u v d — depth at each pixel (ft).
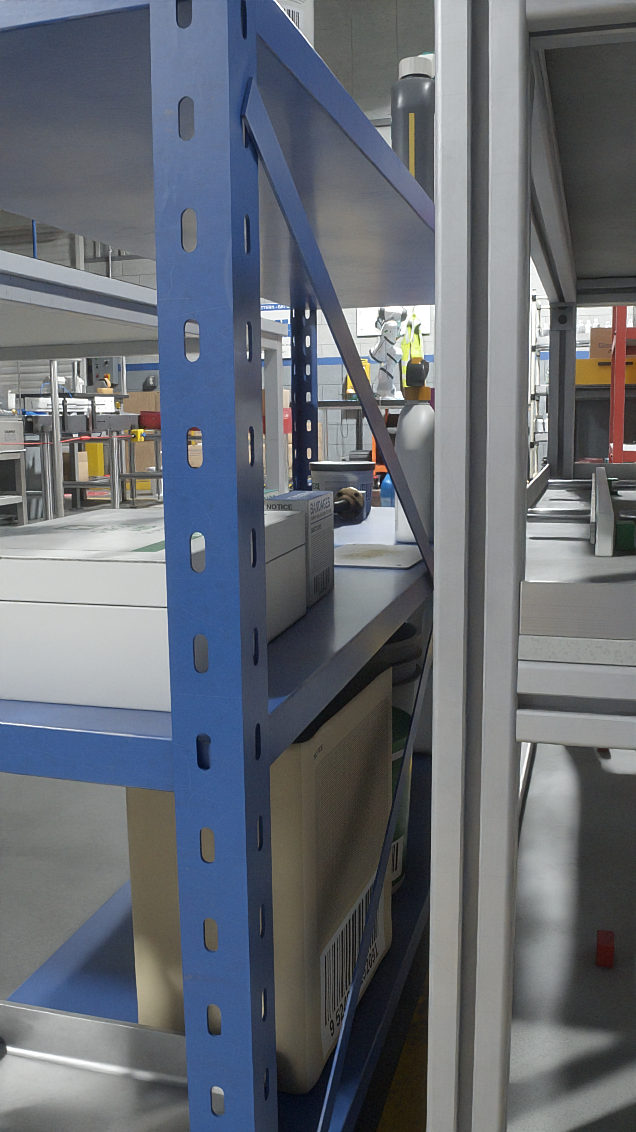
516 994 2.362
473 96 1.365
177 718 1.551
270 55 1.609
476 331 1.415
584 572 1.988
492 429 1.390
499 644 1.435
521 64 1.304
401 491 2.670
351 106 2.108
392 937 3.244
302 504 2.612
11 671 1.784
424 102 3.630
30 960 3.919
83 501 26.620
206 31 1.370
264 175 2.430
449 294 1.379
